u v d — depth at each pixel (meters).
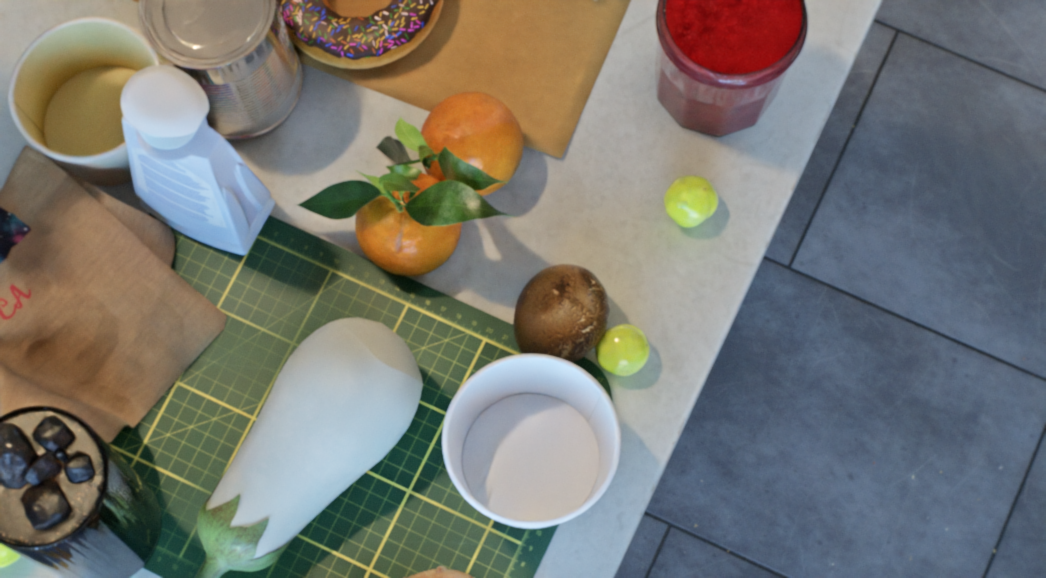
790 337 1.787
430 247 0.984
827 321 1.790
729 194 1.035
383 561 0.981
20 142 1.057
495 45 1.064
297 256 1.030
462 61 1.062
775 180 1.036
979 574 1.718
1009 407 1.761
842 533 1.733
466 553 0.981
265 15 0.953
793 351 1.783
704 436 1.763
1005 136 1.837
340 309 1.020
